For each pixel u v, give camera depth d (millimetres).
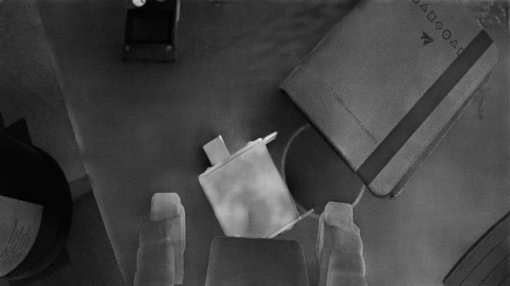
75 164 836
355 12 314
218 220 290
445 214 345
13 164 412
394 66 322
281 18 317
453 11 327
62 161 785
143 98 304
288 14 318
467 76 333
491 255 349
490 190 351
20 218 427
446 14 326
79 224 1038
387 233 338
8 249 425
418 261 343
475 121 346
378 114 322
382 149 323
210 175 286
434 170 342
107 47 297
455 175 345
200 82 310
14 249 439
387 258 339
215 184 287
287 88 309
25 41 409
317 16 321
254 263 153
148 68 303
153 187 309
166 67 305
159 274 208
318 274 250
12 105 509
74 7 291
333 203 268
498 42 346
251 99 317
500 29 346
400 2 319
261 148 291
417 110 326
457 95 332
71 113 296
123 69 300
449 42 328
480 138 347
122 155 304
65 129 664
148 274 207
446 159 343
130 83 302
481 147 348
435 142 336
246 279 145
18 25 379
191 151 312
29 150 484
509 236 351
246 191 291
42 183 481
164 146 308
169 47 292
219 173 287
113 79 299
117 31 298
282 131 322
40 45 430
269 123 320
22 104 521
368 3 315
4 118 527
